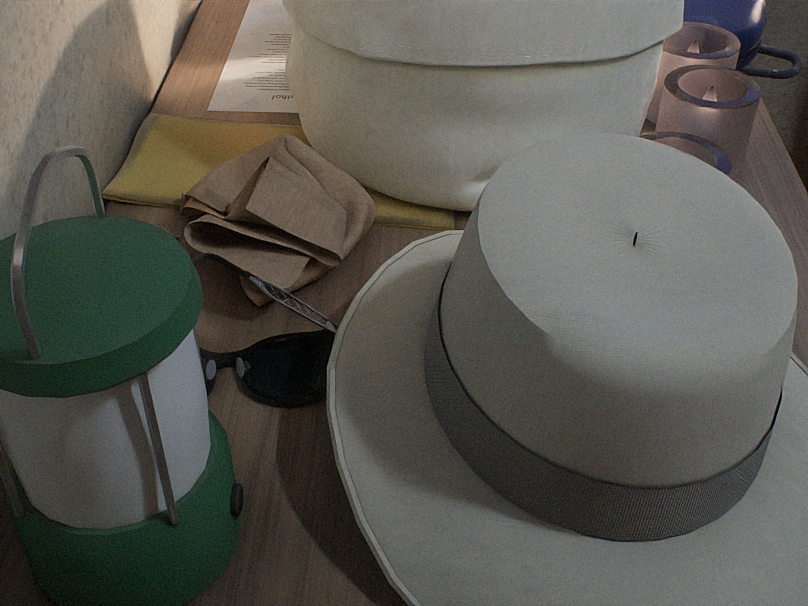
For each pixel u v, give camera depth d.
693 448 0.399
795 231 0.653
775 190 0.690
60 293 0.350
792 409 0.497
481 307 0.422
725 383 0.388
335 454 0.463
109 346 0.344
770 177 0.703
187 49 0.863
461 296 0.440
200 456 0.417
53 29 0.588
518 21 0.573
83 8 0.637
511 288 0.409
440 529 0.434
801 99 1.610
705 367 0.386
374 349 0.508
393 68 0.608
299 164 0.616
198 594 0.439
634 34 0.611
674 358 0.386
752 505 0.445
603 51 0.604
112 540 0.400
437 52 0.587
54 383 0.342
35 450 0.374
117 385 0.358
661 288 0.421
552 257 0.426
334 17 0.611
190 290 0.372
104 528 0.401
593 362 0.386
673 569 0.419
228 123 0.762
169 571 0.419
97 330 0.346
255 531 0.471
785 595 0.429
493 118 0.617
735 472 0.420
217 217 0.597
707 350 0.389
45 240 0.371
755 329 0.400
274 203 0.582
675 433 0.393
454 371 0.446
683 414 0.389
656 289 0.421
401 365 0.494
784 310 0.413
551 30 0.580
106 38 0.683
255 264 0.575
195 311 0.373
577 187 0.463
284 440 0.515
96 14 0.662
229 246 0.596
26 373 0.340
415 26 0.583
